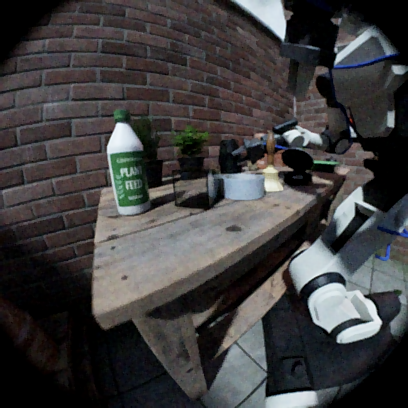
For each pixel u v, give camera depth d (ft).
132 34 1.539
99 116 1.676
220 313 2.588
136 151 0.814
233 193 1.082
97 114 1.650
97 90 1.556
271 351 1.407
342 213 1.142
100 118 1.690
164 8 1.618
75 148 1.590
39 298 1.481
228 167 2.387
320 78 1.242
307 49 0.431
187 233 0.654
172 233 0.660
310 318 1.747
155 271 0.429
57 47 1.060
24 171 1.251
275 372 1.132
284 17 3.466
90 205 1.844
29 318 0.882
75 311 1.851
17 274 1.280
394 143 0.634
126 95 1.797
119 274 0.411
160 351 0.552
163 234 0.654
